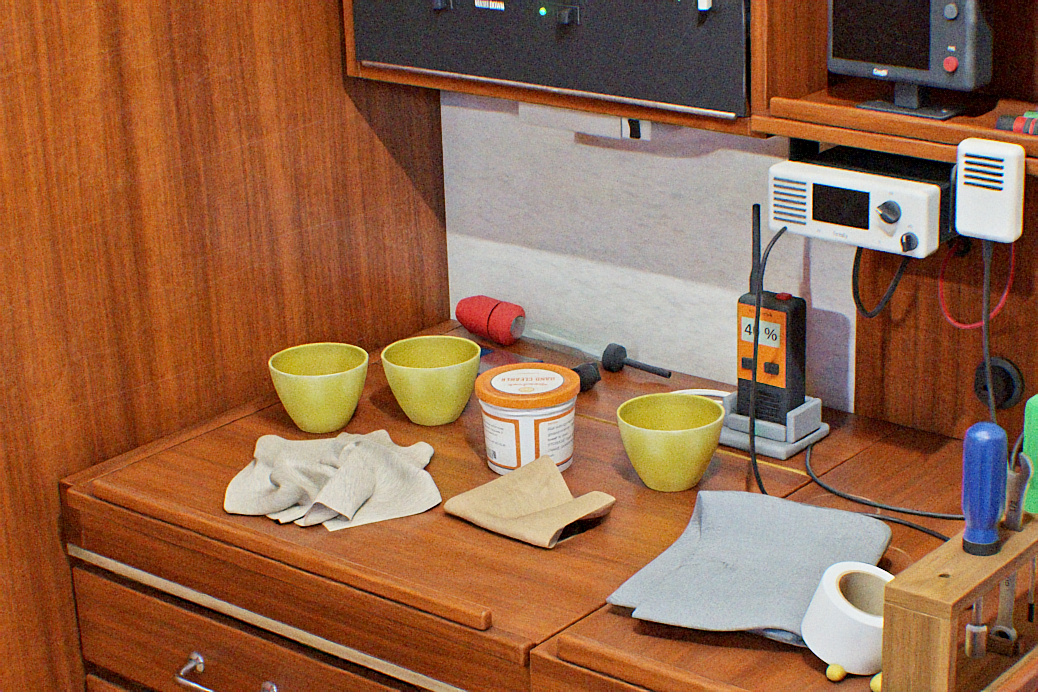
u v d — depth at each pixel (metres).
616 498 2.040
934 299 2.111
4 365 2.048
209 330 2.250
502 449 2.084
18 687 2.146
